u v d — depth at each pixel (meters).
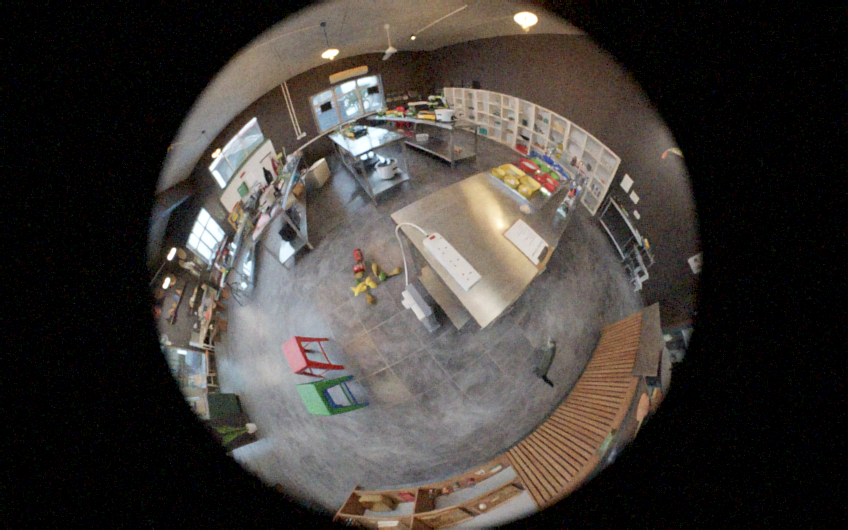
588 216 1.690
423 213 0.733
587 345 0.773
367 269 1.542
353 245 1.704
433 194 0.795
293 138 2.195
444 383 0.983
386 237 1.709
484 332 1.167
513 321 1.171
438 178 2.164
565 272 1.296
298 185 2.043
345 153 2.882
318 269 1.597
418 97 3.342
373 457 0.396
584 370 0.578
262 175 2.144
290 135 2.024
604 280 1.077
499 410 0.737
